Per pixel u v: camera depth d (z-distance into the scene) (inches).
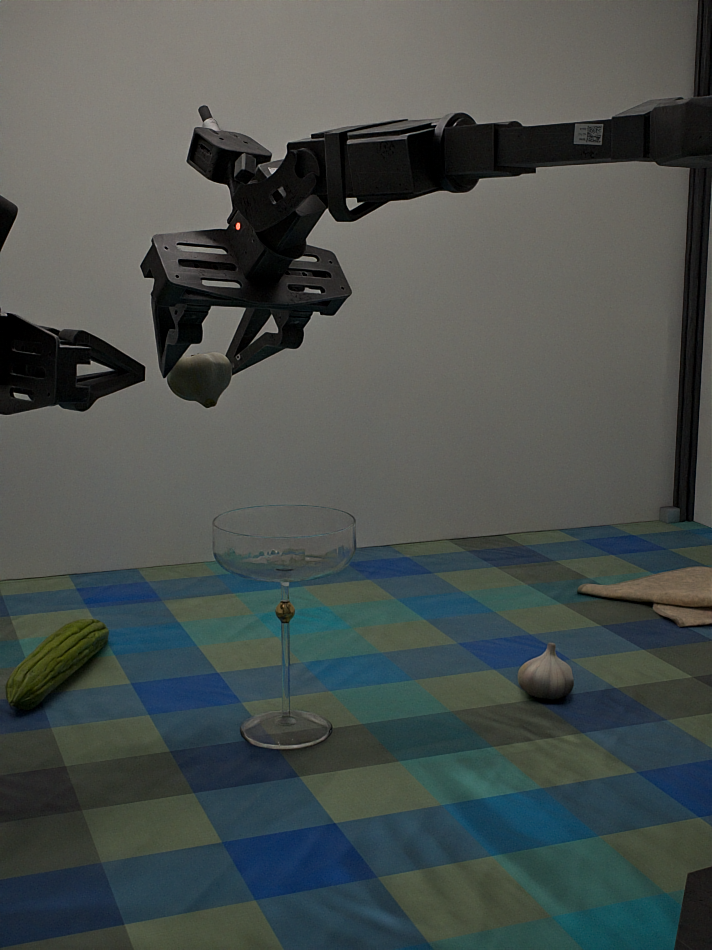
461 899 29.16
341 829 32.46
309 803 33.89
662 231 62.34
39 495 54.19
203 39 53.12
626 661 44.71
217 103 53.79
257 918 28.36
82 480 54.71
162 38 52.54
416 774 35.66
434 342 59.22
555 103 59.14
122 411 54.77
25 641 46.65
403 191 29.47
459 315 59.41
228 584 53.88
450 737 38.19
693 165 26.43
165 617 49.46
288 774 35.64
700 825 32.72
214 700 41.04
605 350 62.44
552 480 62.74
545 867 30.60
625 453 63.91
